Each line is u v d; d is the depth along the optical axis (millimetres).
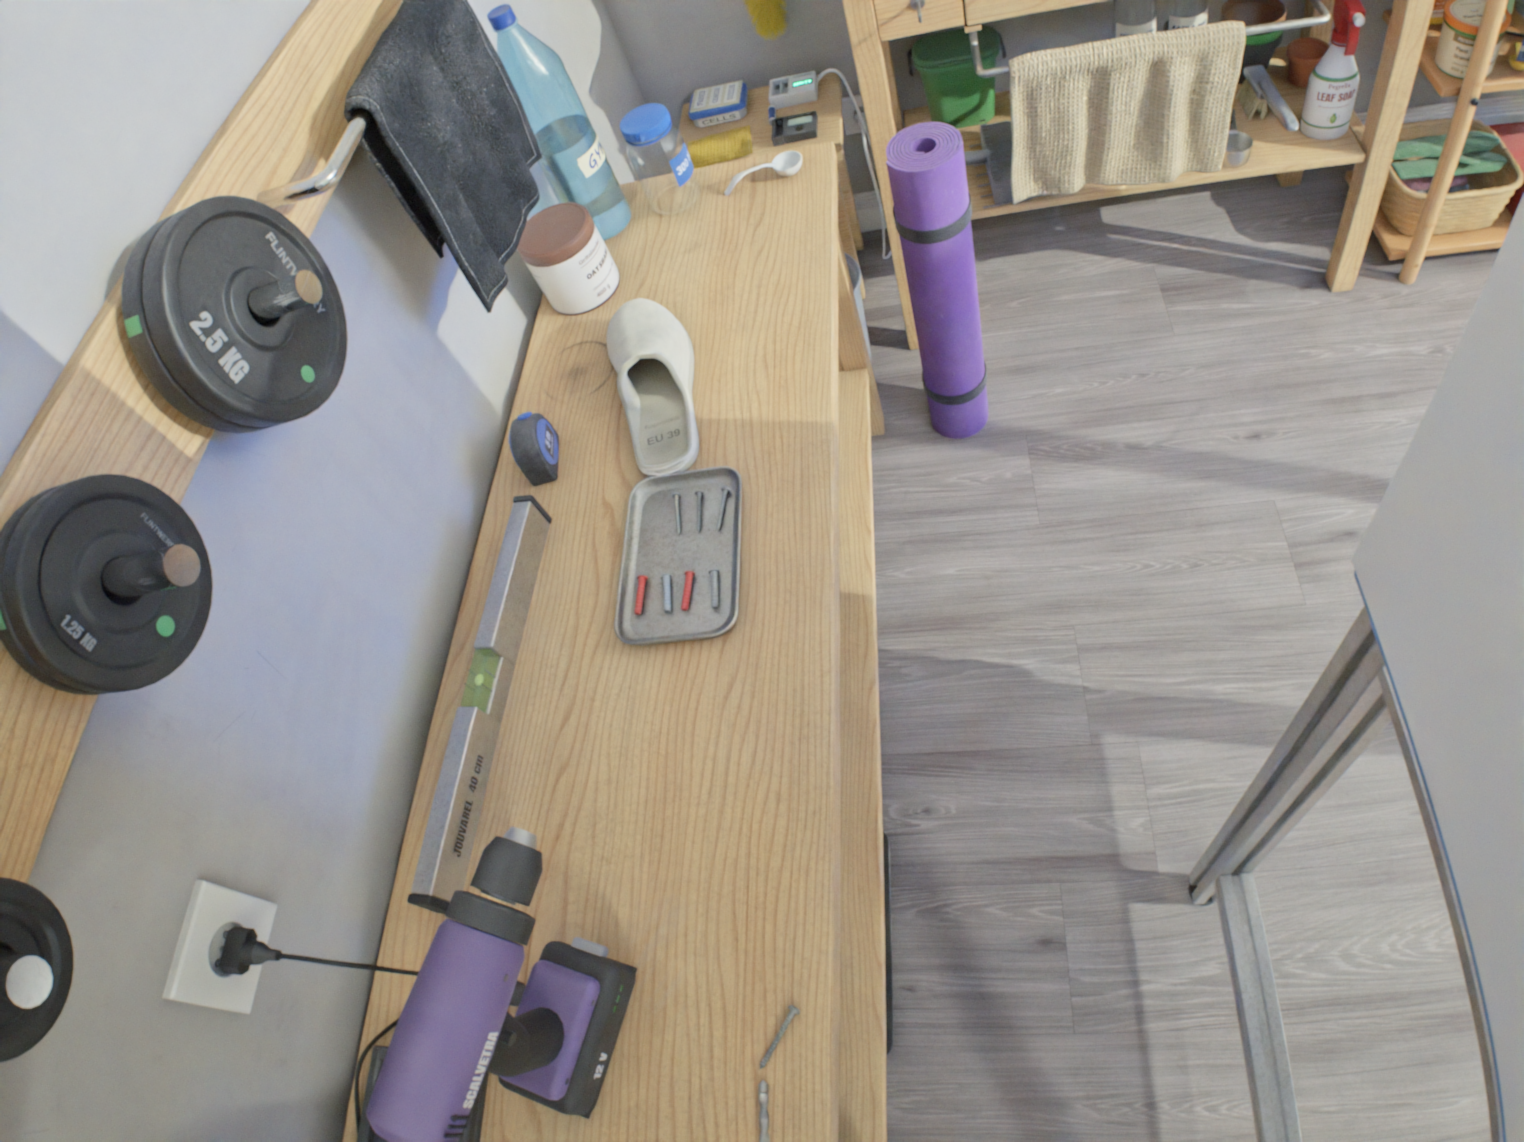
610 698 860
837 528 924
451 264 1069
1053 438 1626
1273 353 1603
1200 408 1579
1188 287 1741
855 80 1788
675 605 897
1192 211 1853
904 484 1654
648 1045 674
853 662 1266
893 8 1270
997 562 1515
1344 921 1081
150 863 584
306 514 789
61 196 573
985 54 1551
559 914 752
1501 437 325
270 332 655
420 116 858
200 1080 586
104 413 577
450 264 1067
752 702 819
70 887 521
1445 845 398
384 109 788
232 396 613
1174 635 1364
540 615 937
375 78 788
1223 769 1234
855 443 1486
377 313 920
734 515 941
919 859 1279
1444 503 378
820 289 1108
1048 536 1517
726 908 721
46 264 559
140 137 643
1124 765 1276
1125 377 1660
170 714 622
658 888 744
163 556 492
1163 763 1263
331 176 728
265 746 708
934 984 1179
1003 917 1205
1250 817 852
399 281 963
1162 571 1428
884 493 1654
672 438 1008
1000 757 1331
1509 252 302
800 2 1660
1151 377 1645
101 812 554
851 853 1119
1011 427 1664
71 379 555
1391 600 444
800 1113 621
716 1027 670
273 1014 666
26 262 544
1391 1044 985
